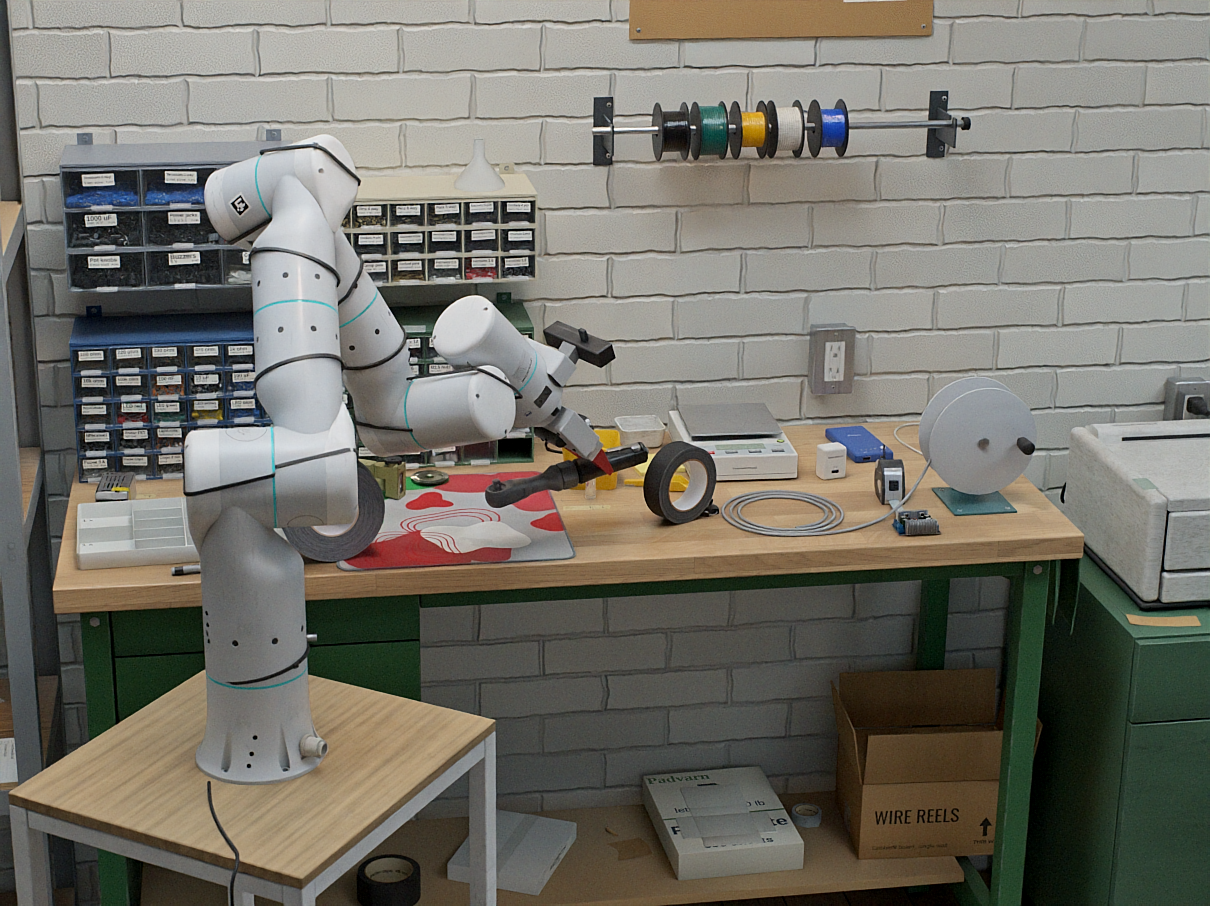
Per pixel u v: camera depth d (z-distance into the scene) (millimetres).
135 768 2677
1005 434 3306
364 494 3078
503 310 3519
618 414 3659
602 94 3477
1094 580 3536
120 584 3013
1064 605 3483
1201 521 3373
